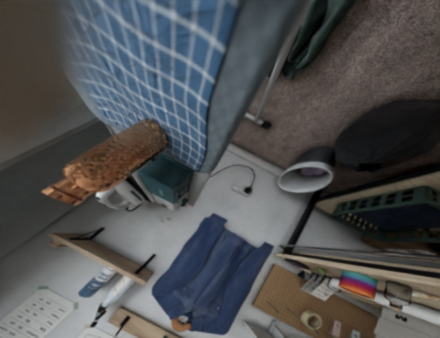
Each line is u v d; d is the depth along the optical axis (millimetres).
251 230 789
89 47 166
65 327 522
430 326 475
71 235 558
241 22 97
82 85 231
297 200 921
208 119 180
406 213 574
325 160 637
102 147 195
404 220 609
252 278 636
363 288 384
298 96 584
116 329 544
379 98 487
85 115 355
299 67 466
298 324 648
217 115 169
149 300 595
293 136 738
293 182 840
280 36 96
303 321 626
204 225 695
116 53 157
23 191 383
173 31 118
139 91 190
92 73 201
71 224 641
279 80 567
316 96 558
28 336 496
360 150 459
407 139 394
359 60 438
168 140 260
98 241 637
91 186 197
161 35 123
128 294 589
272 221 833
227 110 158
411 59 397
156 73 157
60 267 580
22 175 372
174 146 268
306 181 809
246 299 663
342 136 518
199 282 586
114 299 488
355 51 427
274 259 755
